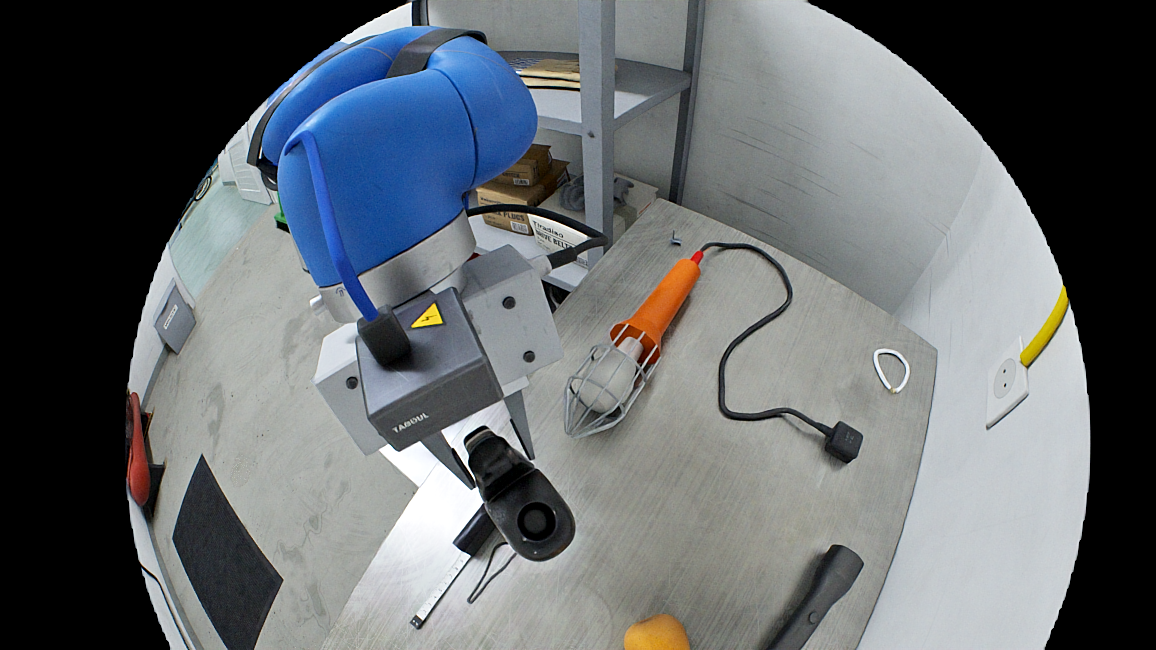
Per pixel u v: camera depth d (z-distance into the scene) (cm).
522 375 22.6
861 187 71.1
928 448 49.3
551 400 52.4
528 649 42.1
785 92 61.2
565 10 59.9
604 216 73.4
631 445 50.3
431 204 15.0
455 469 26.7
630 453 50.0
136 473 96.3
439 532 46.5
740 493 48.2
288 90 10.1
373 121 11.1
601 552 45.9
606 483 48.7
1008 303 33.8
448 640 42.2
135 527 87.1
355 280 10.4
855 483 48.5
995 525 26.9
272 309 168.7
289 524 130.3
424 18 63.7
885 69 37.8
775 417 51.6
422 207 14.7
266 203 210.8
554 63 62.9
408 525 46.8
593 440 50.5
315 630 116.8
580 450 50.1
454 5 58.6
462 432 50.9
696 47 58.4
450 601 43.8
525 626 43.0
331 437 142.8
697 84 70.1
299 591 121.5
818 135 66.5
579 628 43.0
